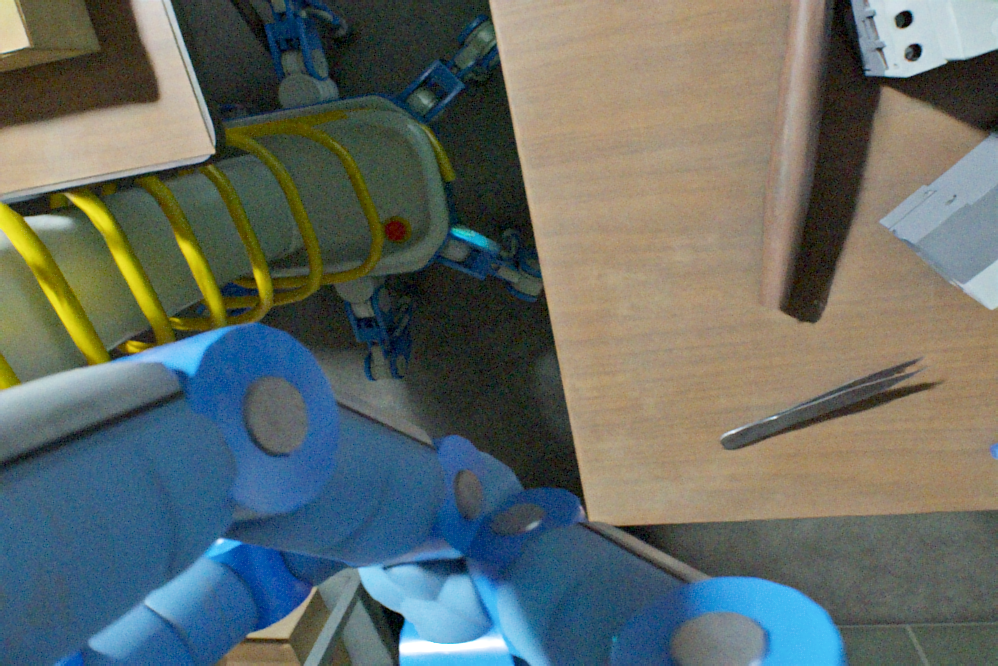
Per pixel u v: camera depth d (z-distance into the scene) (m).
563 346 0.382
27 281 0.561
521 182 1.244
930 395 0.360
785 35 0.298
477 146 1.228
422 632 0.086
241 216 0.768
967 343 0.344
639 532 1.530
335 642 1.368
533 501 0.085
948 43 0.240
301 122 0.951
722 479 0.403
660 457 0.403
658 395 0.385
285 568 0.107
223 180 0.747
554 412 1.443
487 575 0.076
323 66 0.993
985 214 0.275
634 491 0.416
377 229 0.937
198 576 0.097
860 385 0.362
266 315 1.453
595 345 0.378
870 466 0.384
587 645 0.059
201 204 0.807
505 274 1.063
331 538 0.064
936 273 0.332
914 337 0.348
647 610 0.057
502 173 1.242
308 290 0.905
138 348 0.798
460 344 1.408
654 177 0.334
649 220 0.344
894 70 0.260
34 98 0.532
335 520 0.062
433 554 0.078
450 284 1.354
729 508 0.411
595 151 0.333
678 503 0.415
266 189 0.952
